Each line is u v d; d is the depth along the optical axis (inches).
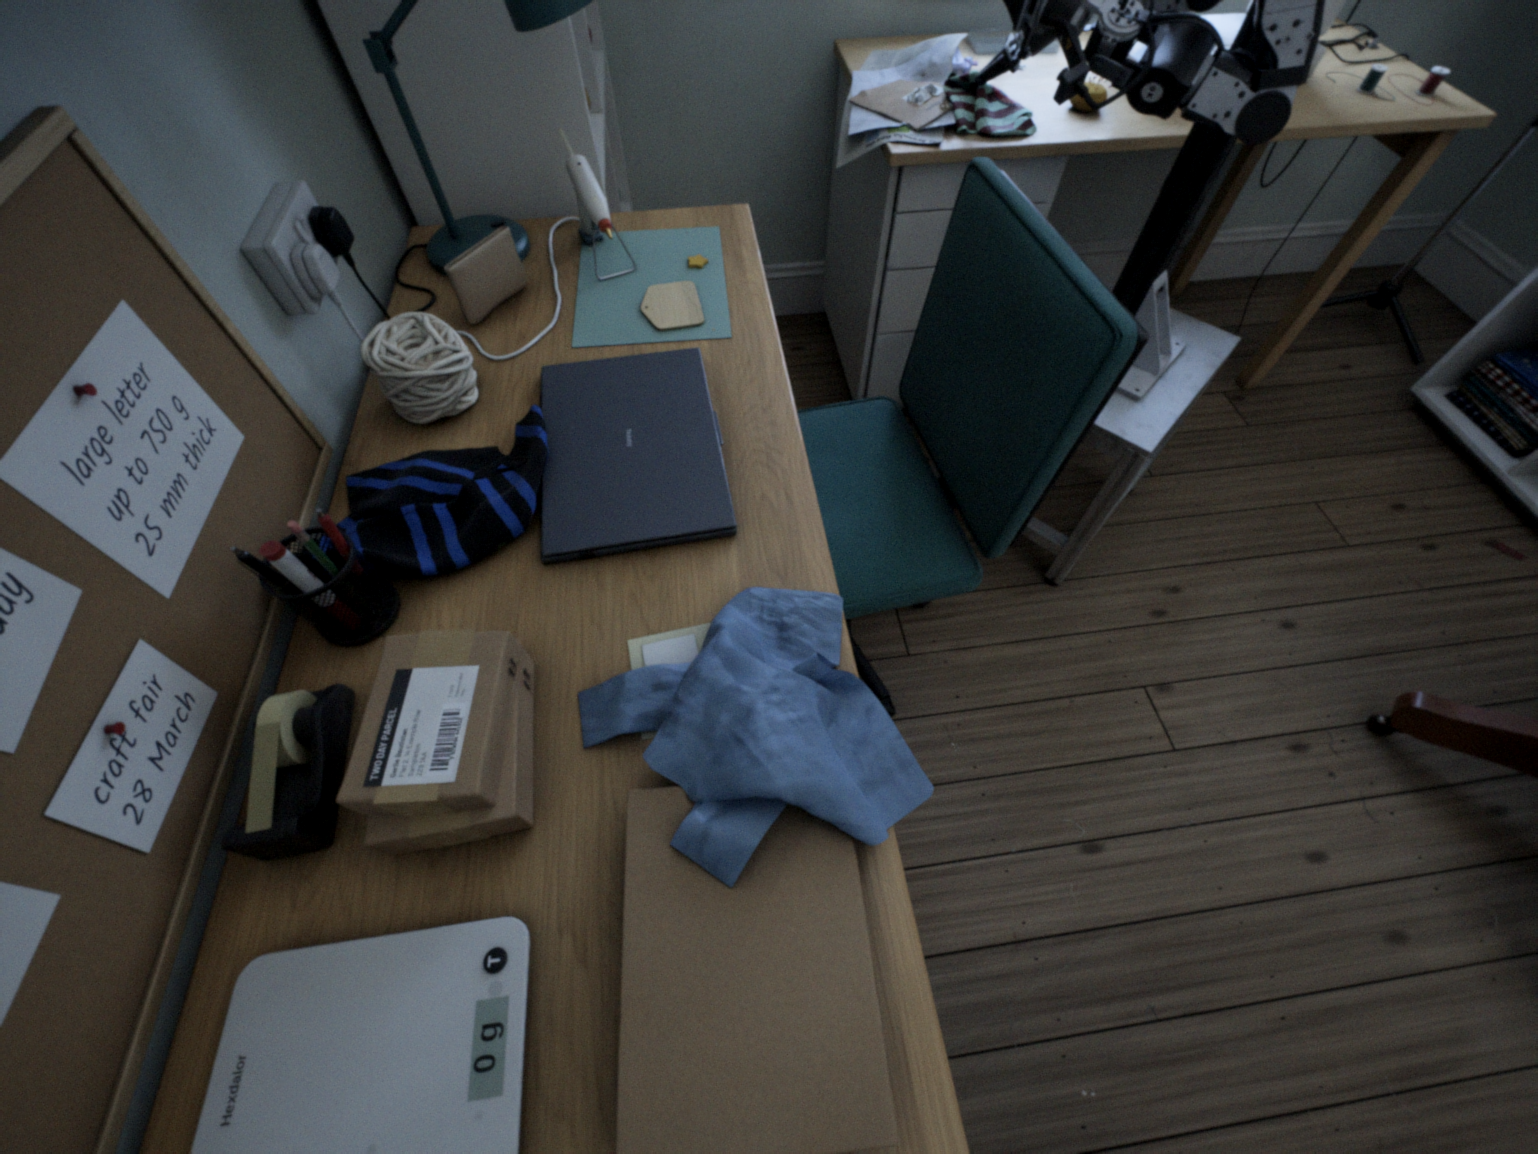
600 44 58.69
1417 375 79.60
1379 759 53.60
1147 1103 41.40
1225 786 52.34
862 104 53.45
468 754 20.30
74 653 18.21
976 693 56.62
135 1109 19.02
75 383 19.13
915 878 48.53
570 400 32.99
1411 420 75.32
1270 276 90.84
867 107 53.05
